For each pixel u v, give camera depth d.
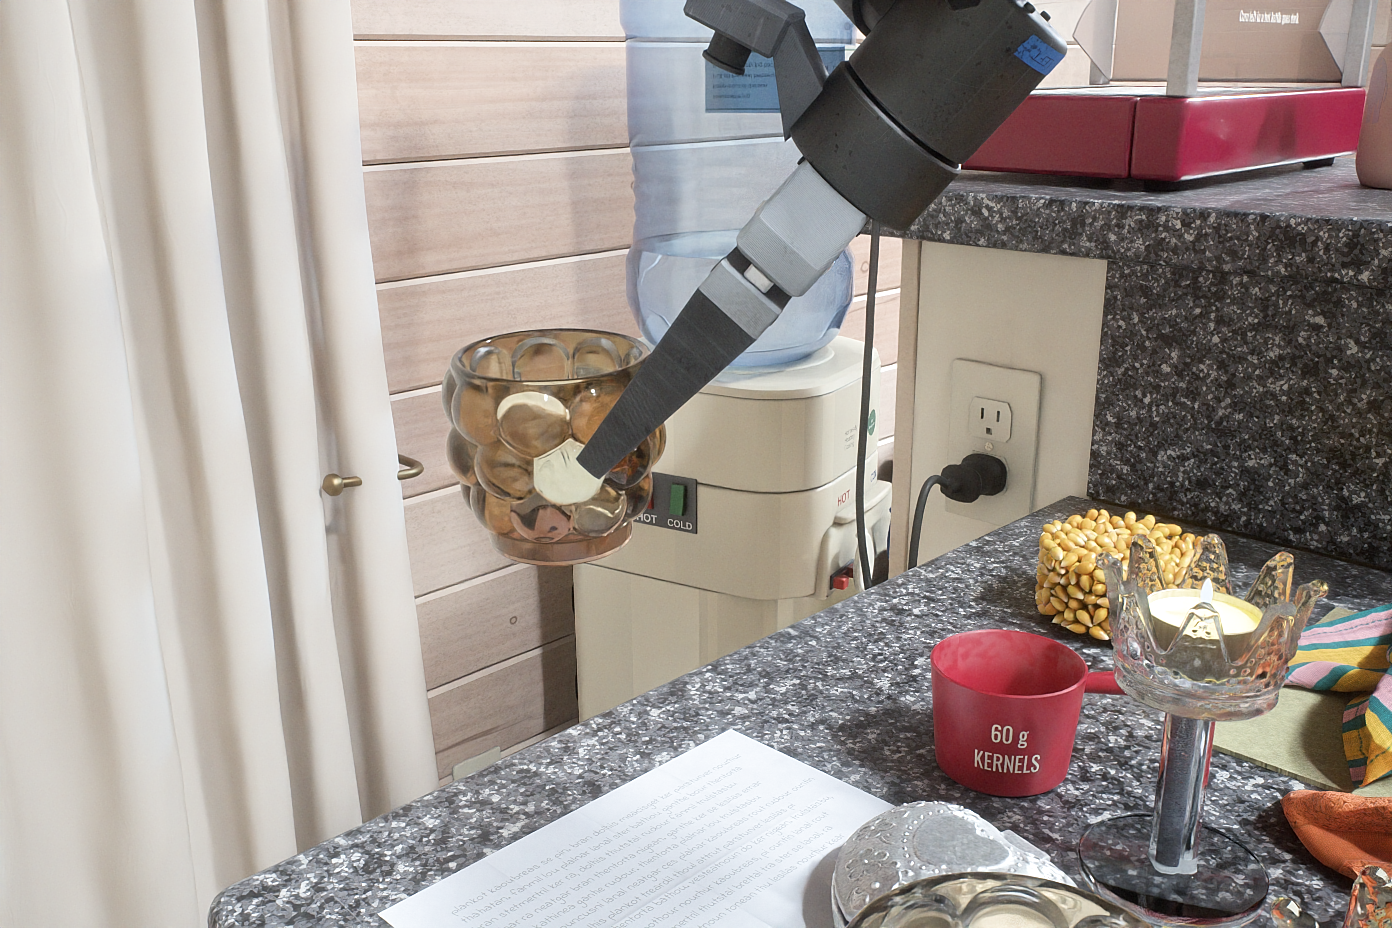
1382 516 0.729
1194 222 0.732
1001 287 0.873
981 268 0.881
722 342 0.442
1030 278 0.856
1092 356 0.837
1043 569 0.658
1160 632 0.421
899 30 0.432
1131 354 0.814
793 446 1.277
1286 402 0.752
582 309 1.536
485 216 1.408
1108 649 0.636
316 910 0.445
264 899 0.451
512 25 1.381
